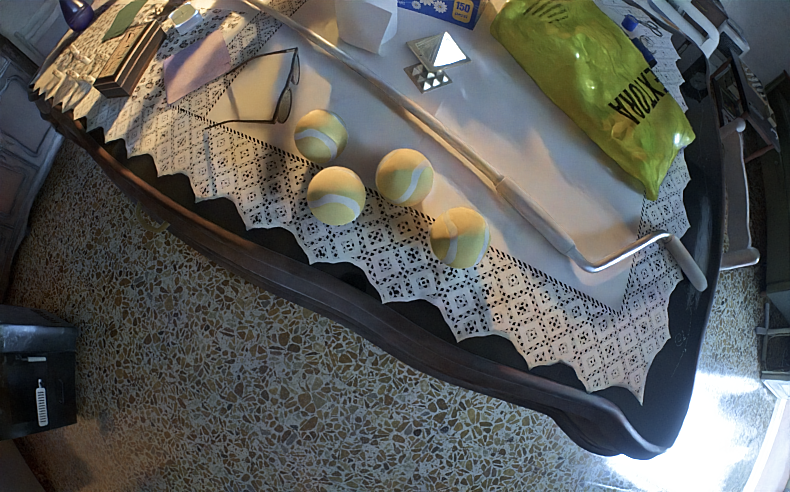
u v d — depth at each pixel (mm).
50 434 922
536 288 350
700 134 410
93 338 1080
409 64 424
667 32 481
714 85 1278
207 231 369
